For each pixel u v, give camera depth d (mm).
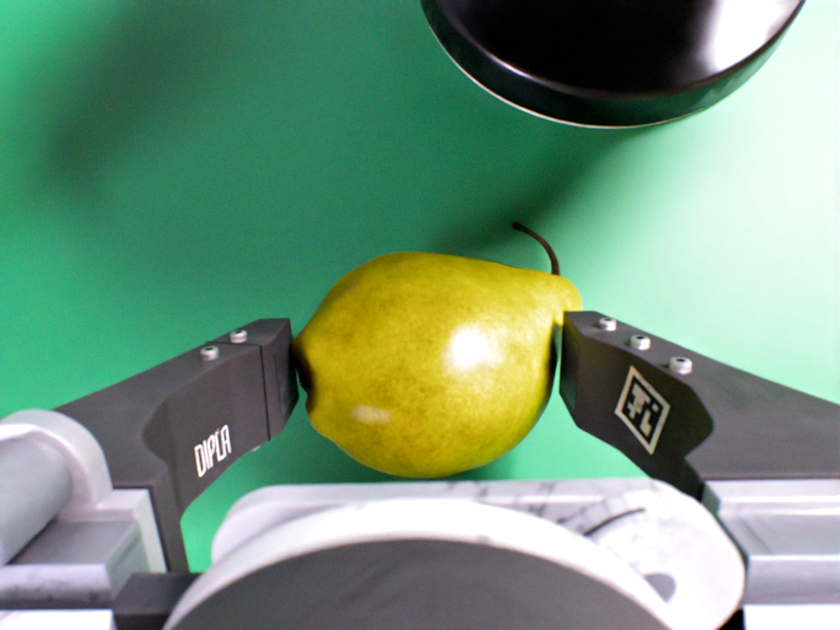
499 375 126
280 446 180
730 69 181
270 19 214
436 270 138
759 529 65
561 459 175
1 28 220
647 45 180
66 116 210
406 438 124
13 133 209
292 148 202
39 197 203
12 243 200
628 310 184
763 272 185
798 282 183
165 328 190
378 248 193
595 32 181
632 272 187
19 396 188
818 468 73
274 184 200
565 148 197
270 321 145
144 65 213
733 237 188
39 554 65
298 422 182
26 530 61
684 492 76
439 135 201
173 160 204
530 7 184
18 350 191
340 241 194
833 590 62
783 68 200
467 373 123
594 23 181
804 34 202
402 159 199
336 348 131
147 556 74
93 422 92
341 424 130
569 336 138
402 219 195
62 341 191
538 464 175
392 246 193
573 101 187
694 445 95
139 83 211
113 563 65
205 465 114
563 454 176
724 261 186
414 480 176
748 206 190
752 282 184
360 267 148
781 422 85
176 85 210
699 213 190
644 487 51
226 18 215
